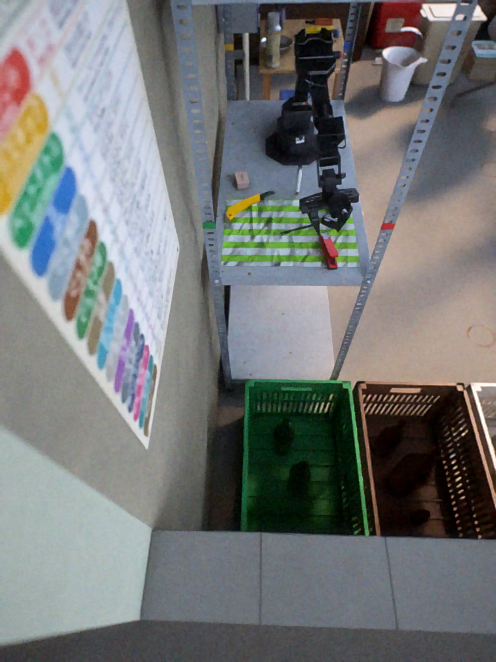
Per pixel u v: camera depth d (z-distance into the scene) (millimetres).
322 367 1744
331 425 1722
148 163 631
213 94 1457
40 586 335
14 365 295
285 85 3206
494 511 1243
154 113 666
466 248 2246
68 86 368
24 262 303
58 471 362
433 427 1683
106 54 456
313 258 1199
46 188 333
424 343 1930
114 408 501
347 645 1575
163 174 728
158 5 681
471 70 3149
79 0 387
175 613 621
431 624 607
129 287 548
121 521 533
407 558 653
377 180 2569
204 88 1231
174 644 1589
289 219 1289
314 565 651
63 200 361
